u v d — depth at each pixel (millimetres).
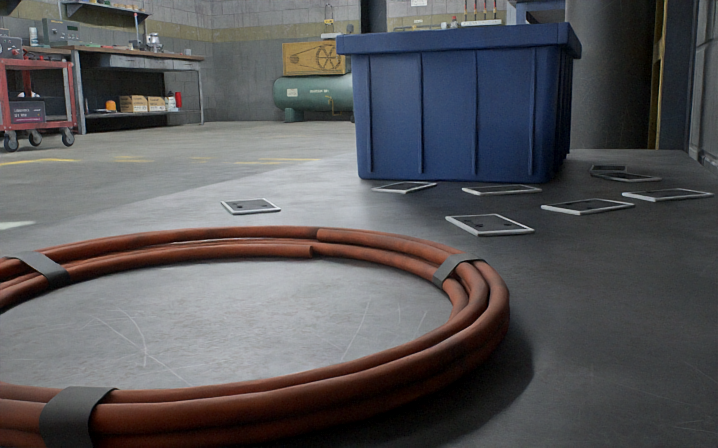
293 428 221
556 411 240
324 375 234
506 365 282
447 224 595
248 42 9835
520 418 235
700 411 238
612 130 1855
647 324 328
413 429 229
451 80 857
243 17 9791
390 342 311
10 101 4517
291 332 327
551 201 710
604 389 257
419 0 8832
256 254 483
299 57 8982
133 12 8089
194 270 452
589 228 564
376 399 235
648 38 1834
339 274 433
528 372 274
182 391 221
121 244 473
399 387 243
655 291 382
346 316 350
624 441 218
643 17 1809
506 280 411
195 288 408
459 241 524
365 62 893
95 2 7520
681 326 324
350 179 940
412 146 894
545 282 405
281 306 369
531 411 240
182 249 476
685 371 272
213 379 274
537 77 819
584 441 219
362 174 929
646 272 422
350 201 739
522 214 636
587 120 1880
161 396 219
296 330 330
